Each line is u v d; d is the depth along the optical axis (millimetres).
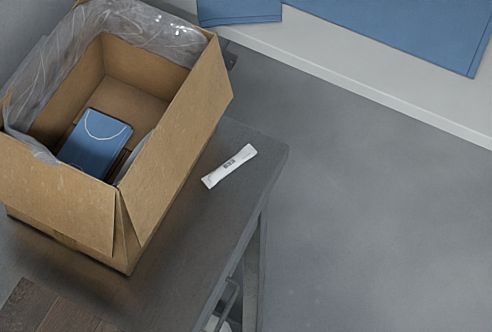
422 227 2714
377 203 2759
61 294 1637
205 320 1780
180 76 1802
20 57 2028
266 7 2031
